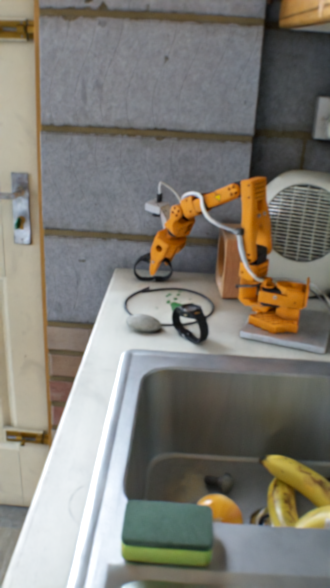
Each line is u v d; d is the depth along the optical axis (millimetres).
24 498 1758
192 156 1168
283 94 1210
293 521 767
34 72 1271
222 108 1127
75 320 1326
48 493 631
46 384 1512
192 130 1147
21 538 570
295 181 1146
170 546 536
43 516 599
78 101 1137
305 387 891
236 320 1056
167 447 936
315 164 1264
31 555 550
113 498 627
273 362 916
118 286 1174
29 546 561
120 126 1152
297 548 571
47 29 1086
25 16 1225
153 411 901
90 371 872
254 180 960
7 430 1641
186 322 1030
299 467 822
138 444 796
